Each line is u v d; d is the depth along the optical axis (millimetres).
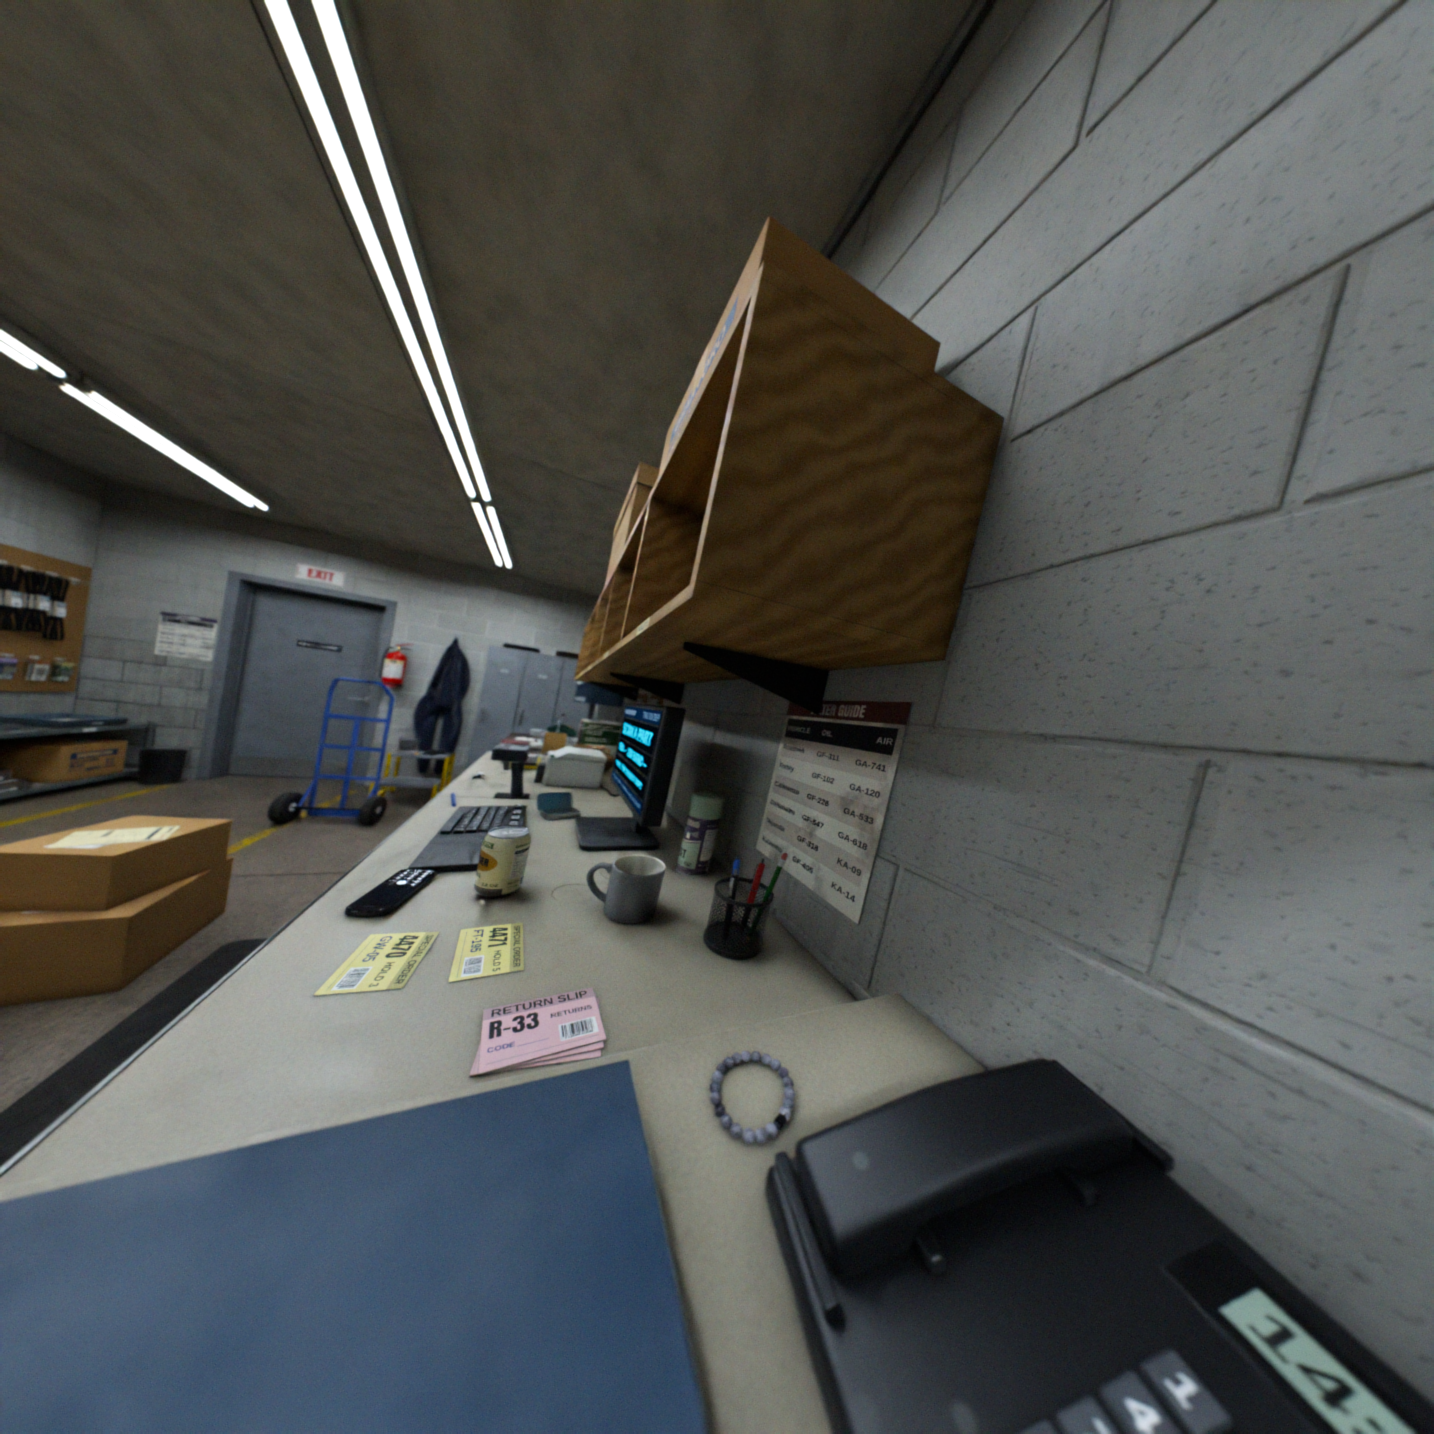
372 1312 138
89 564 2754
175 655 2985
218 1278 141
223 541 3006
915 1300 170
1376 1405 137
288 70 730
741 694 897
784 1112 264
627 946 502
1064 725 327
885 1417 143
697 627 428
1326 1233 192
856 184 786
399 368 1403
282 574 3153
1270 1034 217
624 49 659
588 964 459
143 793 2678
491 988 403
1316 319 246
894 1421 142
